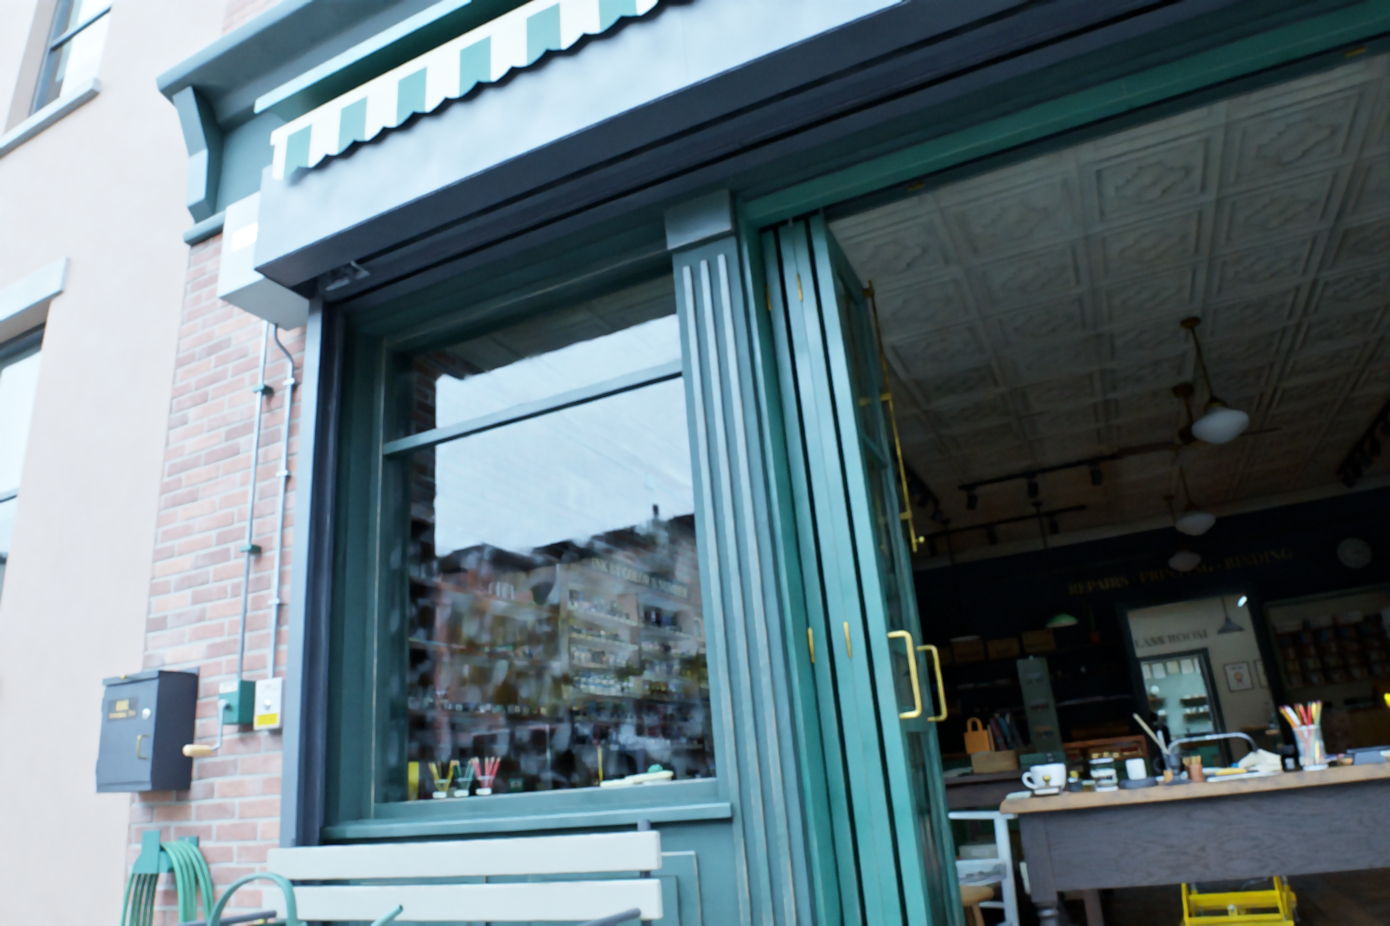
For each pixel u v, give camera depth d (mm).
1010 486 8626
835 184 2572
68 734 3332
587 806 2387
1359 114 3735
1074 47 2265
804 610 2383
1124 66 2263
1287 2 2094
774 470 2404
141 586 3361
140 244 4015
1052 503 9390
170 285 3812
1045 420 7036
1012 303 5169
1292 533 9716
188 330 3664
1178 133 3786
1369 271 5091
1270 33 2148
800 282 2651
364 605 2973
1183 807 2383
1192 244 4675
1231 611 14617
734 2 2315
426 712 3825
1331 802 2239
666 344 5309
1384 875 4776
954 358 5823
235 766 2910
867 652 2307
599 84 2444
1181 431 6441
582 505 5827
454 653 4075
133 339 3830
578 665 5056
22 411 4483
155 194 4077
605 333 5117
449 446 4708
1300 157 4010
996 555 11029
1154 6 2240
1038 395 6507
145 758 2872
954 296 5037
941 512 8733
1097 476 7960
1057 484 8747
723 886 2126
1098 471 7962
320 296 3085
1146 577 10252
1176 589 10083
